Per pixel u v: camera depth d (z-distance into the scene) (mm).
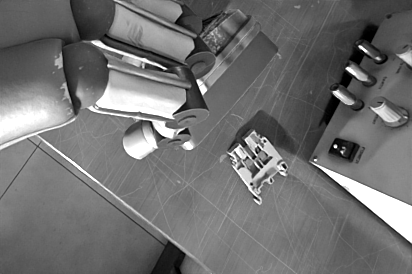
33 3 68
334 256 253
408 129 209
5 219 959
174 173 259
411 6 324
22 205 973
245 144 271
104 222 980
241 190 260
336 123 266
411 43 257
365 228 261
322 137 268
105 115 267
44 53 58
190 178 259
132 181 255
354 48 305
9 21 65
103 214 986
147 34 84
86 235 966
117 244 967
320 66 297
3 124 55
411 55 230
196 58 94
